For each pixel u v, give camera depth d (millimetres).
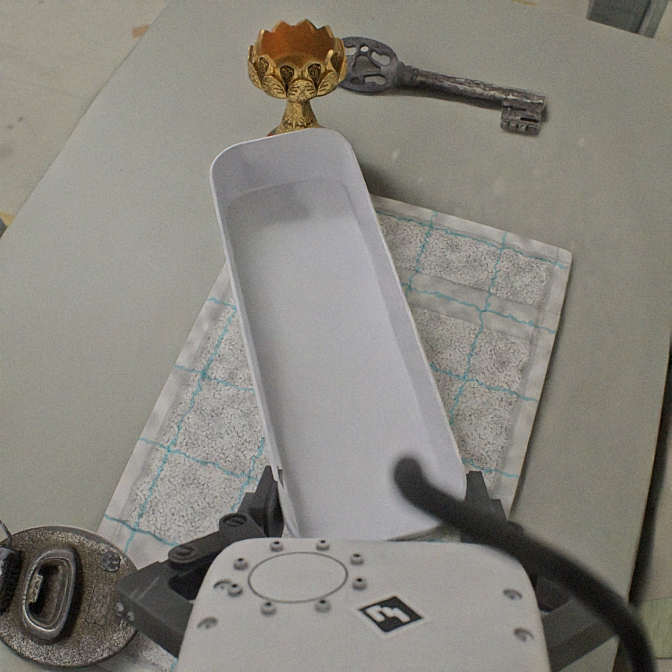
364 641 155
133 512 303
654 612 275
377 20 454
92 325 351
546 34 446
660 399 327
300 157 362
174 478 310
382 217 372
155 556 294
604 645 276
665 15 638
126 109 421
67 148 408
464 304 347
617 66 432
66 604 276
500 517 72
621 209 378
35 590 281
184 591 218
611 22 1551
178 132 410
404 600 172
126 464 318
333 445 310
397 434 312
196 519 301
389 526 293
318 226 363
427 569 189
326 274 350
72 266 368
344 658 149
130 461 314
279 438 312
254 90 424
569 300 352
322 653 151
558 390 330
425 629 160
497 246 362
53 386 336
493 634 160
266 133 407
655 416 323
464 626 162
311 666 147
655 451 349
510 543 72
